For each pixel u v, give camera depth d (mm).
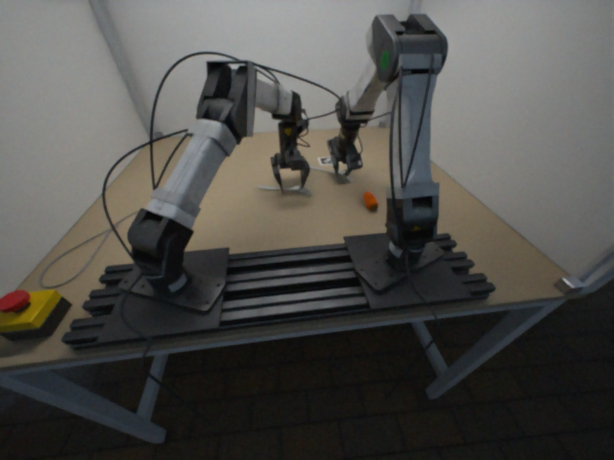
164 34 947
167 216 388
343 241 633
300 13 955
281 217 712
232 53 1010
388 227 454
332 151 814
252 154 1040
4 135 537
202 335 450
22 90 586
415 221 426
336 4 951
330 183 854
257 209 742
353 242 564
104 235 659
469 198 776
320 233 658
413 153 393
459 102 809
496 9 659
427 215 425
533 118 590
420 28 403
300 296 463
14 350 434
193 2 899
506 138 660
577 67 501
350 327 505
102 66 881
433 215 427
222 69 454
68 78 725
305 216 714
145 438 894
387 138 1161
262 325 458
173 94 1080
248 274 504
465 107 786
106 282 505
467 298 455
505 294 510
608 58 456
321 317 466
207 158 430
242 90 432
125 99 1002
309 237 646
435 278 485
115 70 954
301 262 541
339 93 1161
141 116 1096
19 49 590
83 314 484
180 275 441
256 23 958
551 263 572
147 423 872
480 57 718
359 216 712
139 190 830
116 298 464
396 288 468
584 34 487
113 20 905
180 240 404
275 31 981
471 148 777
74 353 429
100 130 837
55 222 637
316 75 1100
